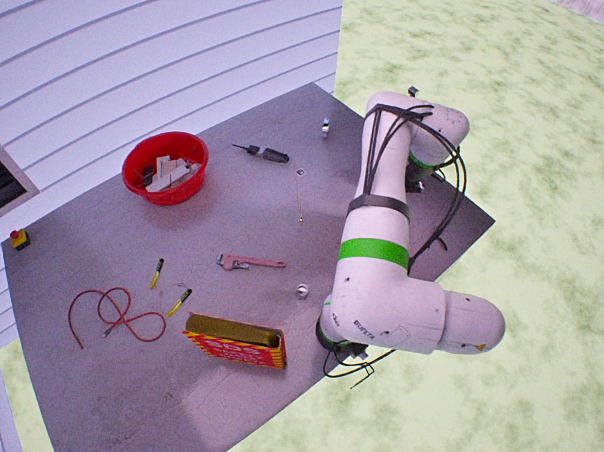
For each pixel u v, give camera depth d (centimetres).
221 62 154.3
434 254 124.9
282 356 87.6
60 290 116.1
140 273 120.8
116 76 125.8
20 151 117.8
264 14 149.1
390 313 47.9
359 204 56.4
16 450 141.4
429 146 69.2
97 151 143.7
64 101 117.9
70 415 91.1
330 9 170.6
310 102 179.1
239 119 171.1
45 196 139.5
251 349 81.0
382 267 50.6
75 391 95.6
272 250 126.4
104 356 102.8
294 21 162.6
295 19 162.0
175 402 95.5
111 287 117.4
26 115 110.4
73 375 98.5
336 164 151.9
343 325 50.2
